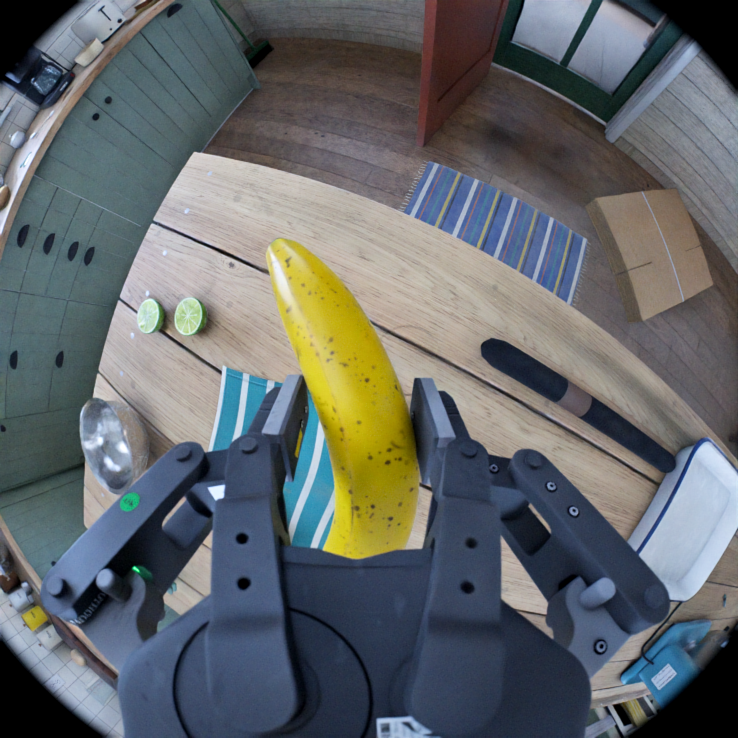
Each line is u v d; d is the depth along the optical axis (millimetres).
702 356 983
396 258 293
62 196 643
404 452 94
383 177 1183
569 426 275
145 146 893
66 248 789
